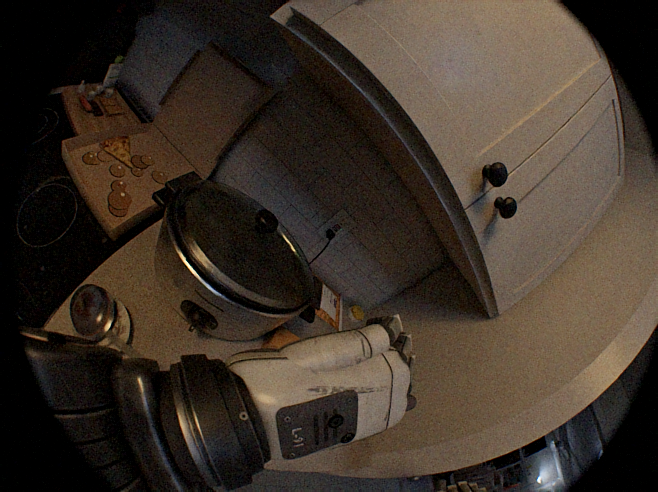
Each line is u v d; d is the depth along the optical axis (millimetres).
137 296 209
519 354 290
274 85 375
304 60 237
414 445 307
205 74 310
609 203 167
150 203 304
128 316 169
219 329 270
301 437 56
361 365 87
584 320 182
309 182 530
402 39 129
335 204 565
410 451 298
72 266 104
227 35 261
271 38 291
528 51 87
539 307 312
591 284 198
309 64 241
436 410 350
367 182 526
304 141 466
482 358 363
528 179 198
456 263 568
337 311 682
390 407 83
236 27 250
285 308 287
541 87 115
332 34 126
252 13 229
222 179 518
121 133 241
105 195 195
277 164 500
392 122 200
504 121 166
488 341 380
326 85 307
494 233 254
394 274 704
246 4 202
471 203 231
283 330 396
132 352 143
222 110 377
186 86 313
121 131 237
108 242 187
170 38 205
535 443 1826
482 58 122
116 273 186
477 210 236
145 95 307
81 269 121
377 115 210
